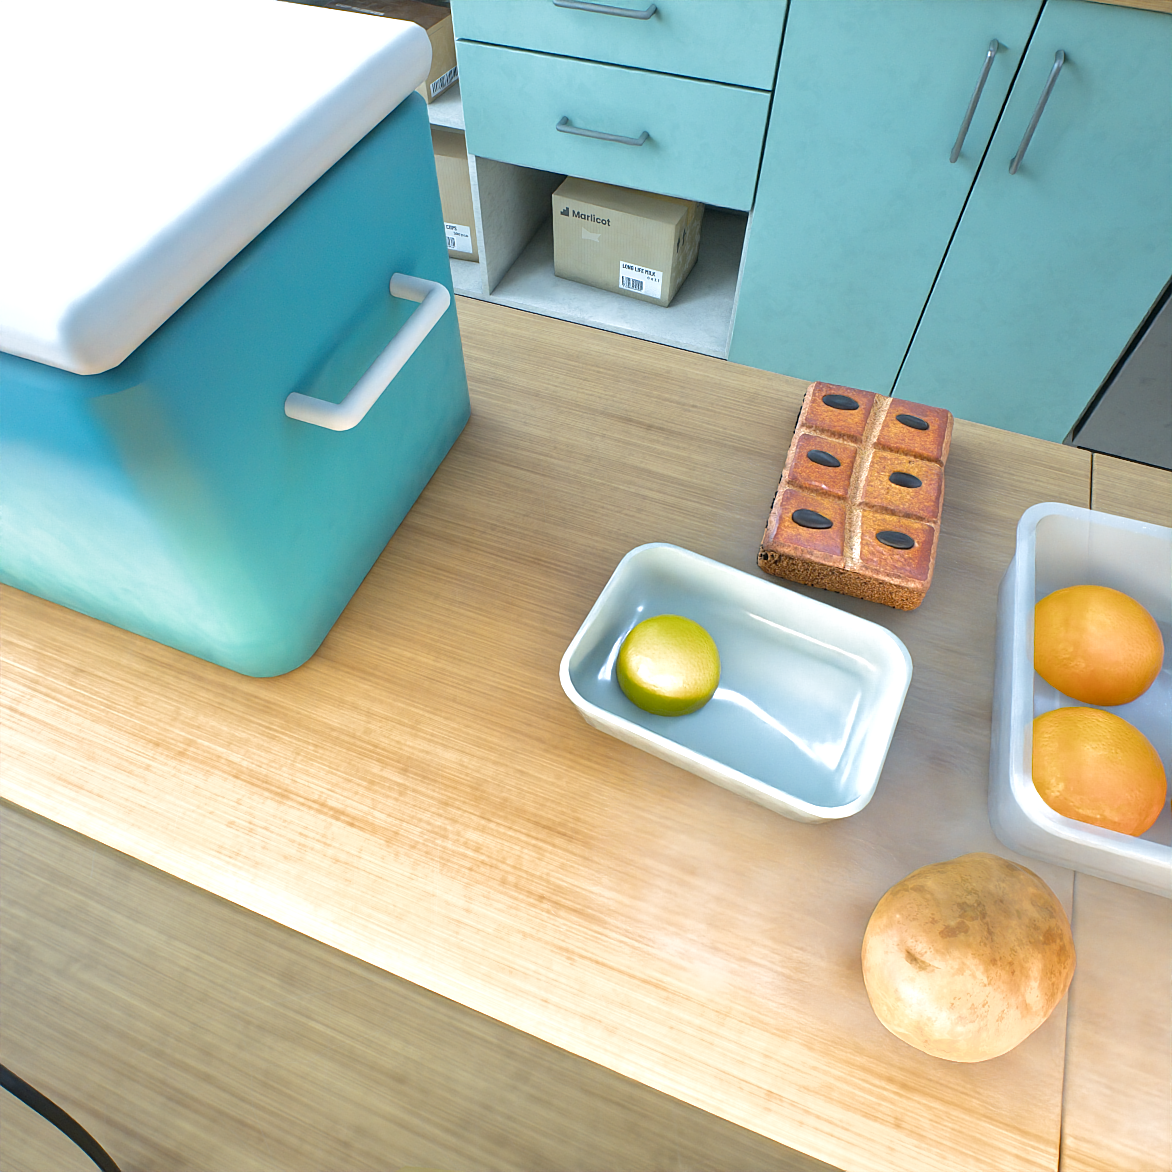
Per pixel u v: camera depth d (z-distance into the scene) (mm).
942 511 543
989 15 1187
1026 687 468
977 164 1346
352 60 370
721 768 403
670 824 423
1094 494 552
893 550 485
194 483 343
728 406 601
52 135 333
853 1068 360
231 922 252
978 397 1678
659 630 446
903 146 1366
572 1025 370
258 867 410
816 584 502
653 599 496
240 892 403
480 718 457
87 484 345
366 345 430
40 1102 201
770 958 386
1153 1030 367
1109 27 1146
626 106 1483
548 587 508
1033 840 417
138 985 242
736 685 462
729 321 1911
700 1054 363
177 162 319
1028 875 355
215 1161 217
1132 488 555
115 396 298
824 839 418
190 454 334
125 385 298
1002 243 1428
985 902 339
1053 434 1679
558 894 403
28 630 491
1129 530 534
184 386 316
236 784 435
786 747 441
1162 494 552
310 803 429
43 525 401
